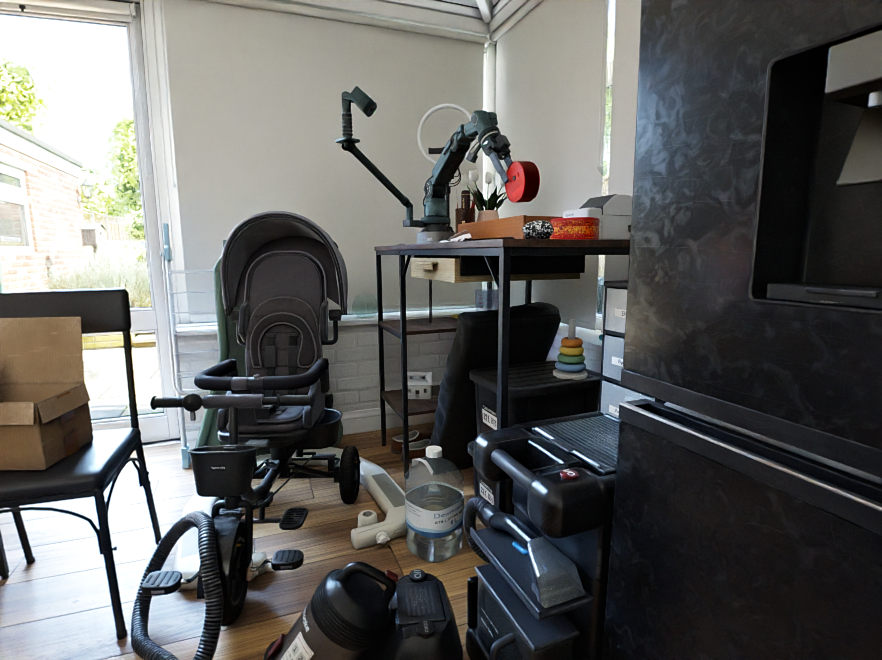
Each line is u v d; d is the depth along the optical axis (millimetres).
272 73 2202
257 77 2182
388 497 1716
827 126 486
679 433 608
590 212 1374
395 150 2470
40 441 1068
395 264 2568
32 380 1220
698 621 595
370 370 2477
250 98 2186
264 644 1126
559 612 791
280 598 1283
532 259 1439
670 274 604
